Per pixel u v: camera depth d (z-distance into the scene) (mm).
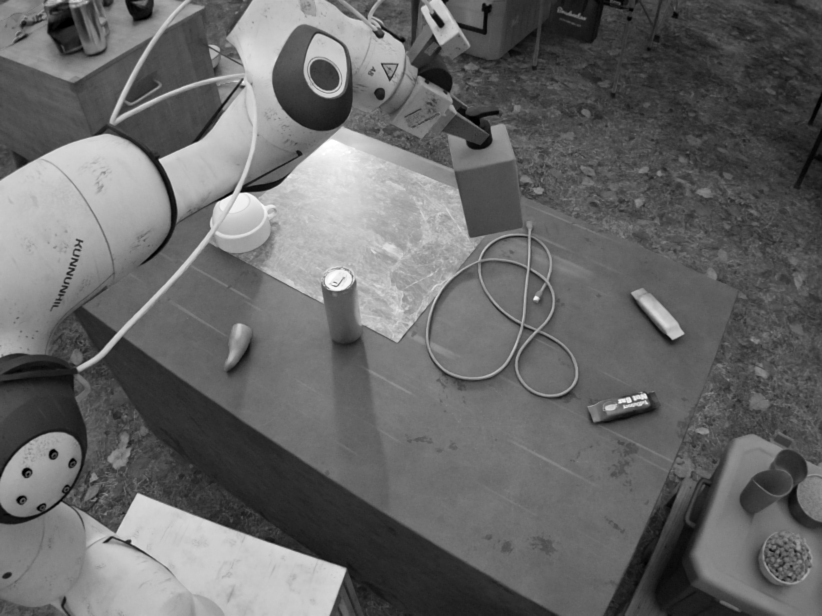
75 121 1365
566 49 3519
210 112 1655
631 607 1485
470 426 996
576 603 815
